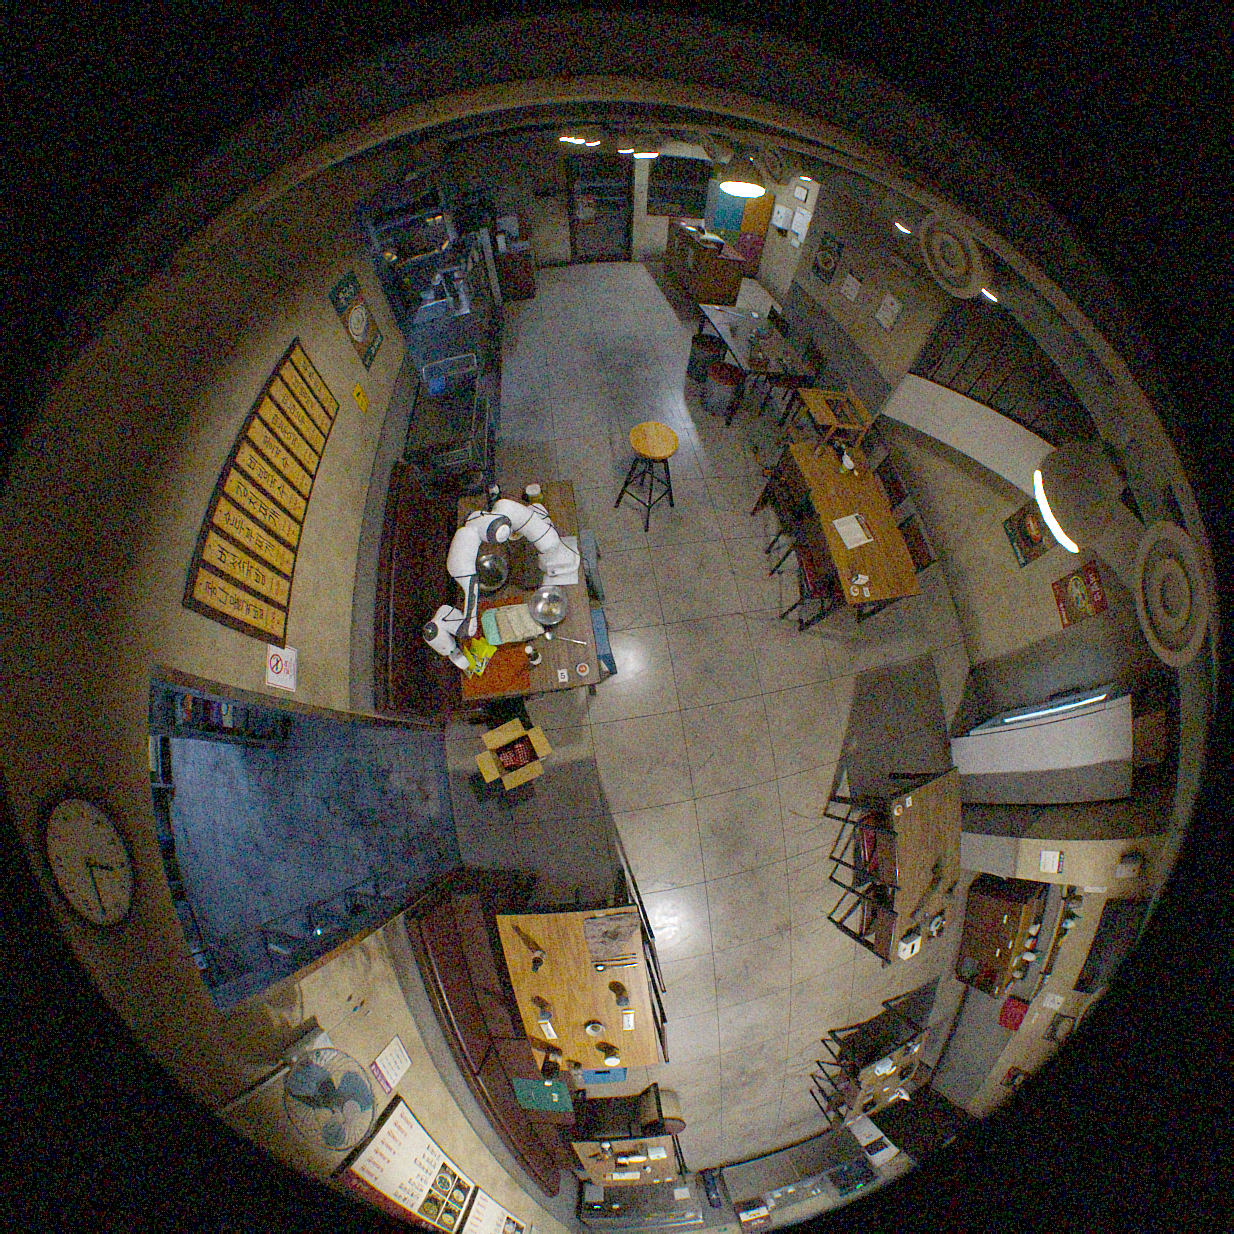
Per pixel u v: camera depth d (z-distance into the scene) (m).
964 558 2.499
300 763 2.397
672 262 3.884
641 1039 1.287
